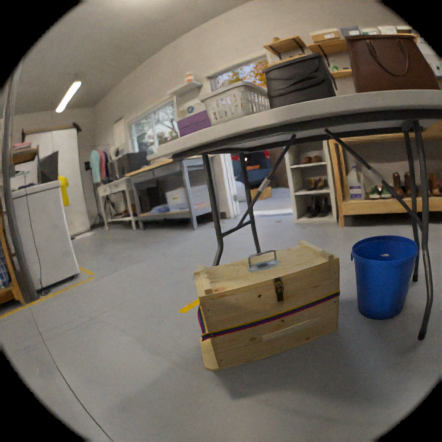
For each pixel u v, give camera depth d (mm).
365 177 2232
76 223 4445
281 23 2176
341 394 455
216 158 3235
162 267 1783
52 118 4017
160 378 641
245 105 695
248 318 660
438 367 357
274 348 698
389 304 676
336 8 1717
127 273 1744
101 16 1790
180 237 2712
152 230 3485
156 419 456
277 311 676
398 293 658
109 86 4130
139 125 4058
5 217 3182
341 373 535
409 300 743
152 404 518
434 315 581
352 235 1718
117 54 2979
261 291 655
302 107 565
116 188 3796
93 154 4438
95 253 2580
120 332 934
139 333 925
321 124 594
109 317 1076
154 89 3597
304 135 955
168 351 793
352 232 1787
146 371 676
